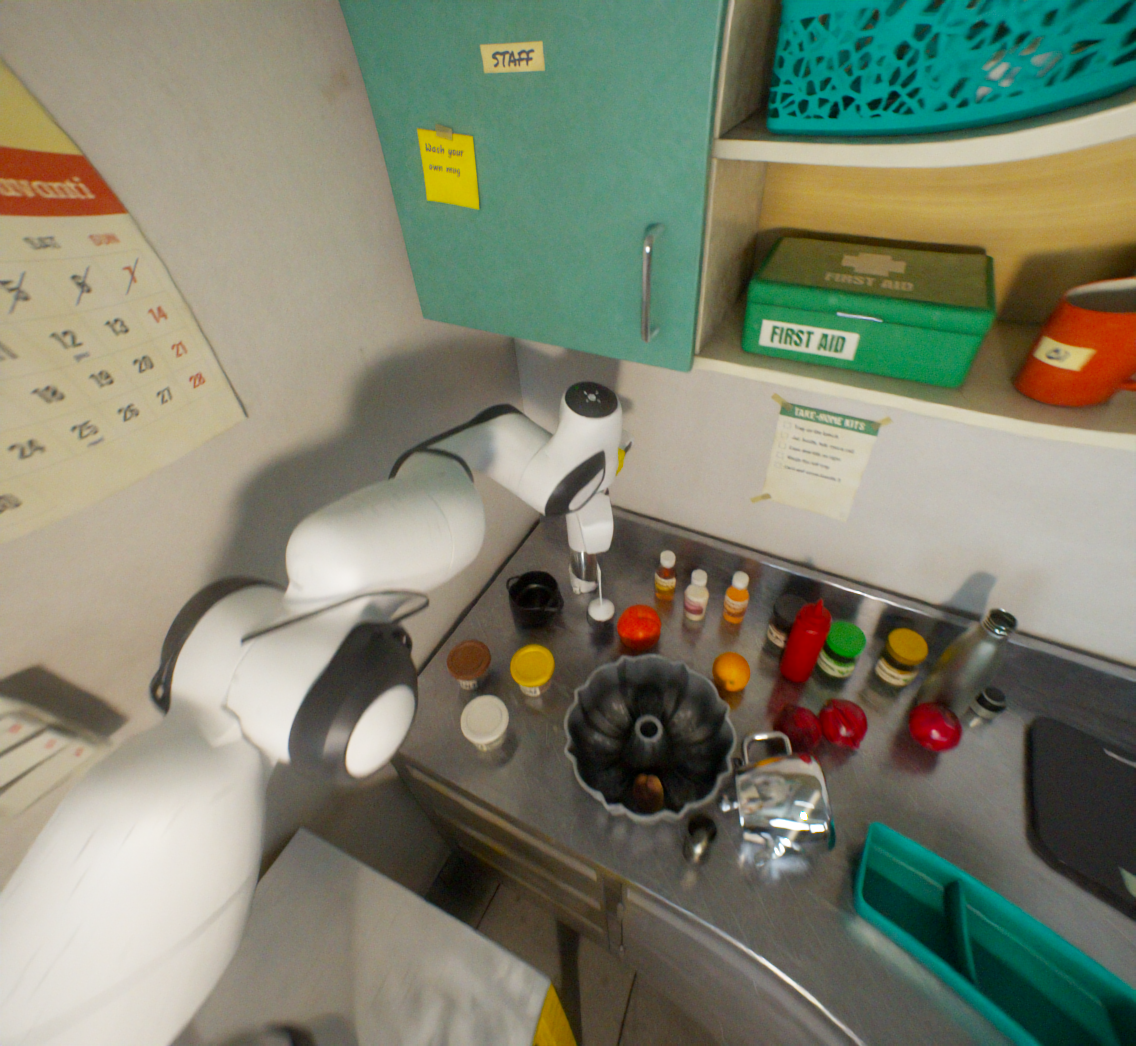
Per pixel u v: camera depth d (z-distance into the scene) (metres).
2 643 0.532
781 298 0.612
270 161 0.595
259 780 0.419
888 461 0.899
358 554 0.441
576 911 1.172
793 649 0.975
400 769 1.071
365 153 0.690
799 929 0.769
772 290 0.611
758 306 0.628
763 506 1.072
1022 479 0.819
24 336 0.480
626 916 0.980
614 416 0.722
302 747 0.389
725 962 0.847
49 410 0.499
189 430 0.593
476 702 0.966
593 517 0.869
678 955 0.973
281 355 0.669
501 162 0.612
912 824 0.852
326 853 0.870
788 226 0.748
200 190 0.548
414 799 1.260
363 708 0.398
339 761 0.392
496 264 0.699
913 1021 0.726
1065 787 0.877
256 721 0.404
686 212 0.557
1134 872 0.822
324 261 0.684
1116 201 0.619
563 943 1.448
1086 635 0.936
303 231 0.648
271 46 0.579
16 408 0.486
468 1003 0.743
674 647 1.094
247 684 0.408
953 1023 0.730
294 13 0.594
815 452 0.947
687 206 0.553
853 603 1.067
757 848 0.838
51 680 0.567
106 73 0.496
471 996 0.747
